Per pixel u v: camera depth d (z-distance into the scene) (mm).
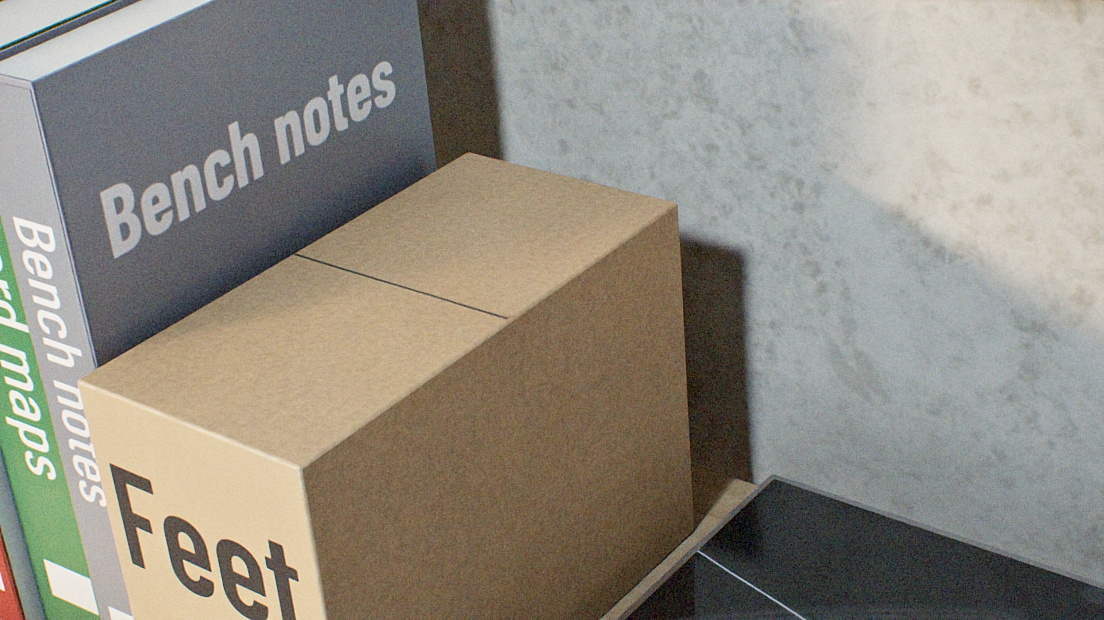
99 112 432
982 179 493
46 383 467
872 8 490
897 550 512
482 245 485
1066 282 492
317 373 433
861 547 514
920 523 523
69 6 465
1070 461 517
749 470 591
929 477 549
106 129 435
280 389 428
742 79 525
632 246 485
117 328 452
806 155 523
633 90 550
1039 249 493
